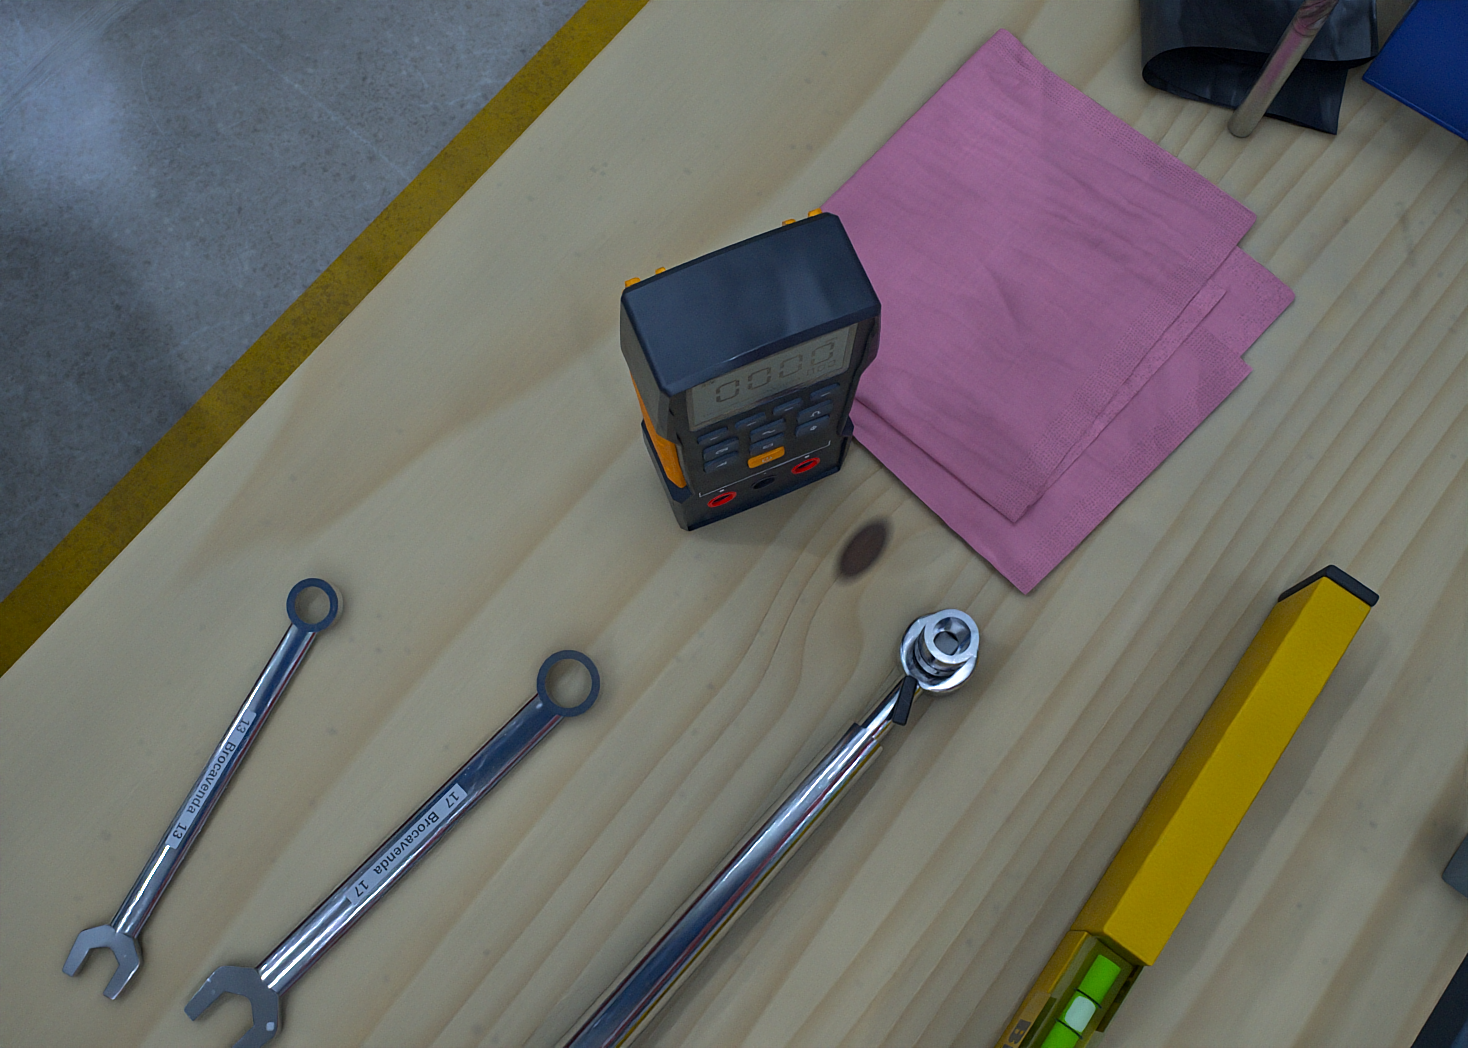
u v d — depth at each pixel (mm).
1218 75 652
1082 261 622
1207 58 655
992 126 640
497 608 577
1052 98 648
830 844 552
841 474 596
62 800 552
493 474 594
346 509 588
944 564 585
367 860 542
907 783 559
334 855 547
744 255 440
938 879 548
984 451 594
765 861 530
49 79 1605
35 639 1417
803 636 576
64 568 1438
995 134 640
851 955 540
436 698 566
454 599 578
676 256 625
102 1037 527
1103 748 564
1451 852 555
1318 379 613
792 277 438
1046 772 561
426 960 536
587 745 561
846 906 545
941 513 588
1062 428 599
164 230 1552
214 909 541
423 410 602
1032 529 587
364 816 552
